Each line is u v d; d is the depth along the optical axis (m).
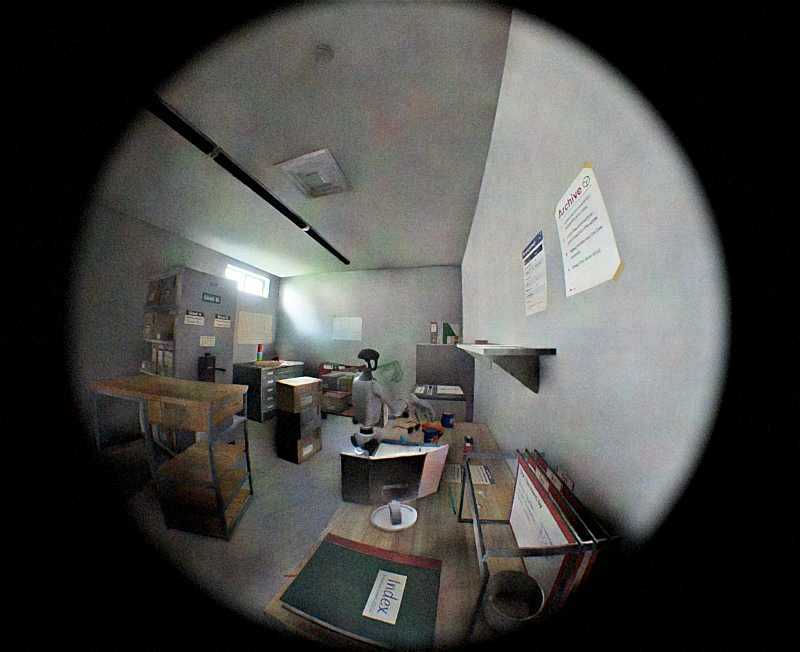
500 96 0.787
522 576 0.275
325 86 0.790
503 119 0.827
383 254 3.130
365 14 0.463
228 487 1.089
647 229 0.239
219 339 1.938
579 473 0.389
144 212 1.512
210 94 0.681
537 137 0.558
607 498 0.277
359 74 0.741
